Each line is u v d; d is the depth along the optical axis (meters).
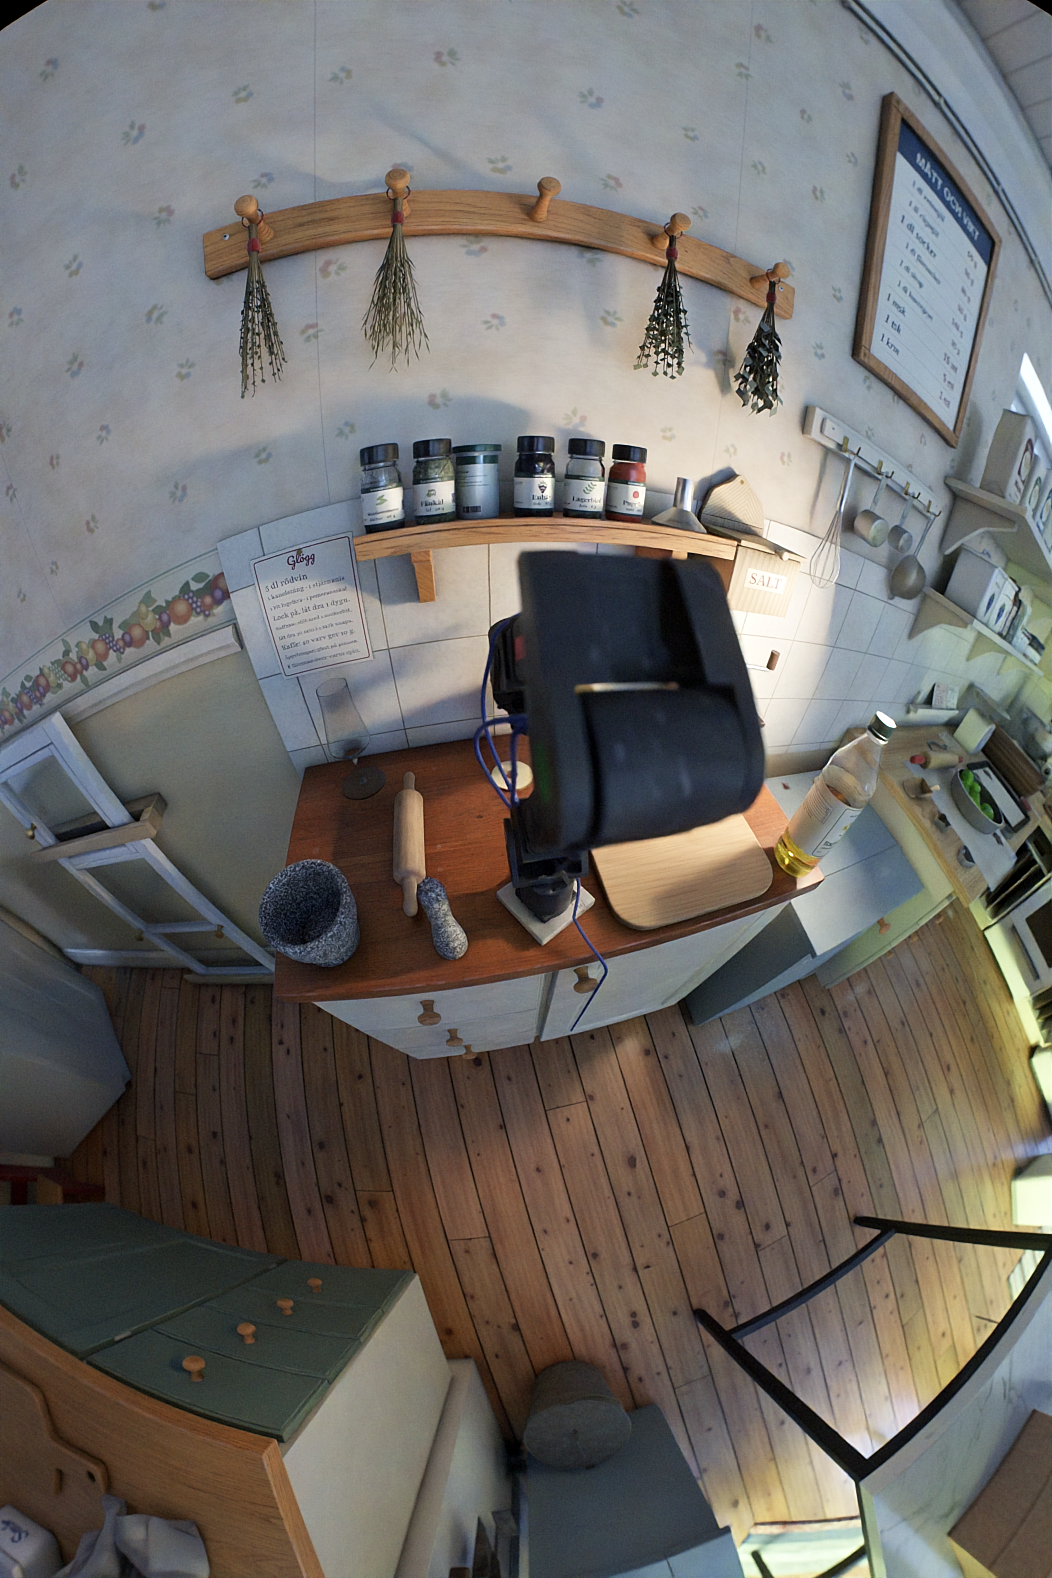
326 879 0.429
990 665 0.829
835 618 0.624
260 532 0.337
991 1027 0.860
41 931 0.736
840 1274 0.332
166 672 0.412
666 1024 1.153
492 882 0.513
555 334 0.227
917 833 0.715
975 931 1.232
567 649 0.129
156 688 0.430
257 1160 0.716
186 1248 0.309
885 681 0.799
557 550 0.134
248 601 0.401
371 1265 0.553
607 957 0.474
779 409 0.301
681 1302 0.477
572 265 0.141
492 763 0.655
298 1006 1.118
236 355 0.140
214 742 0.550
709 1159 0.830
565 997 0.654
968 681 0.879
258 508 0.316
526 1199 0.773
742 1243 0.597
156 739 0.493
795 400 0.282
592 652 0.130
